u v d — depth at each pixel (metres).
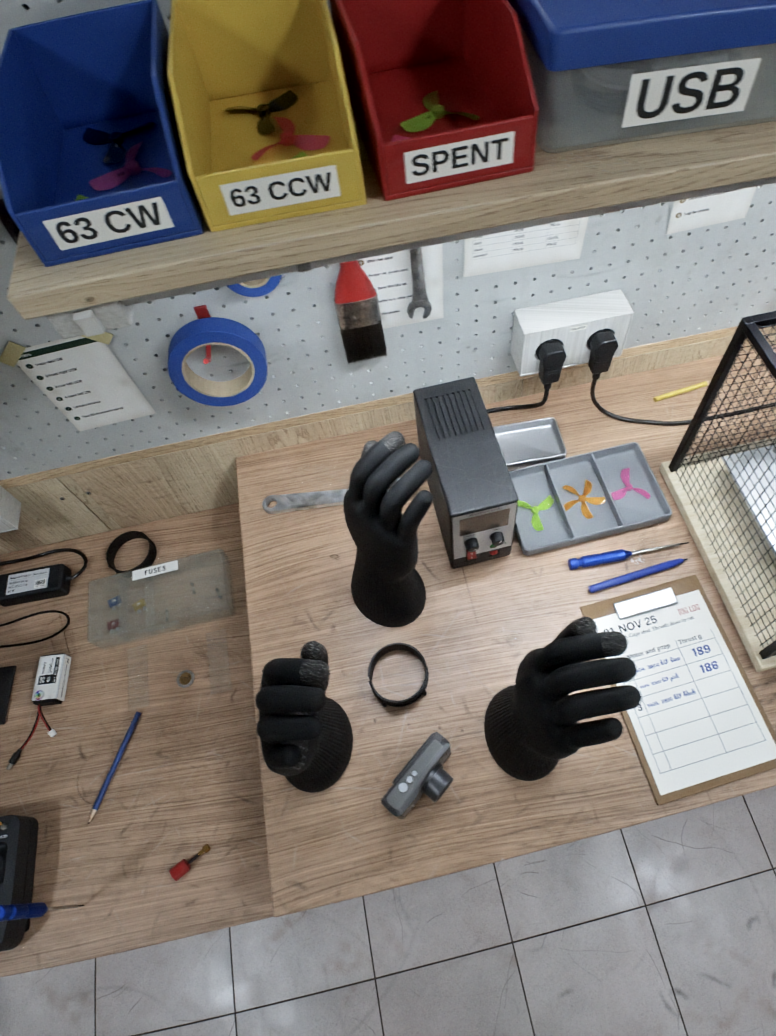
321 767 0.656
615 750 0.700
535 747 0.580
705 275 0.826
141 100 0.469
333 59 0.403
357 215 0.405
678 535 0.829
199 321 0.685
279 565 0.838
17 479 0.866
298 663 0.494
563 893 1.356
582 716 0.479
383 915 1.354
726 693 0.720
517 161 0.409
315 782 0.669
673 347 0.940
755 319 0.618
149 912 0.746
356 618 0.795
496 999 1.267
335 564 0.835
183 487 0.966
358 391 0.871
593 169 0.417
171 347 0.691
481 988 1.278
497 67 0.426
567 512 0.852
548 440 0.913
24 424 0.783
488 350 0.859
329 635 0.786
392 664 0.763
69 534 1.004
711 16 0.364
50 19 0.448
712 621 0.764
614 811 0.669
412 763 0.649
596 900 1.346
